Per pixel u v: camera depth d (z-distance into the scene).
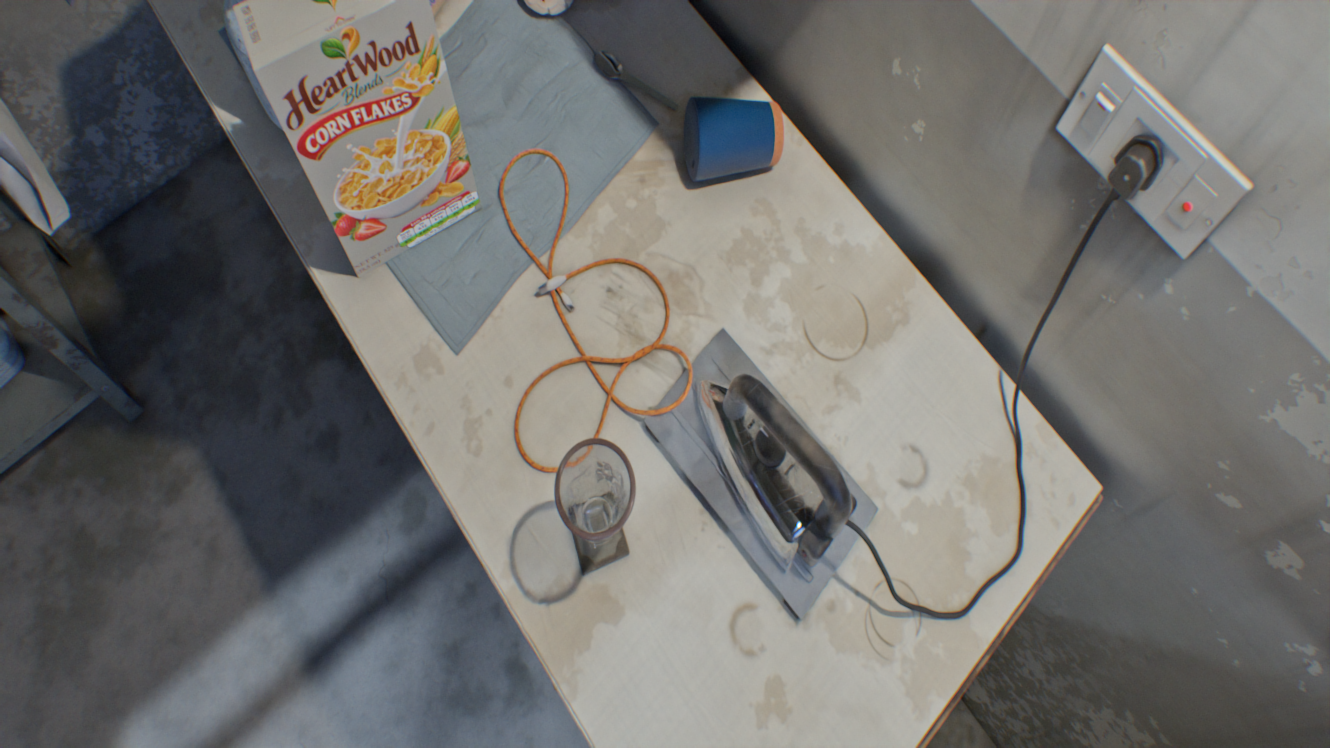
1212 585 0.983
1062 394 1.037
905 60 0.986
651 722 0.898
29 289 1.765
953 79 0.940
